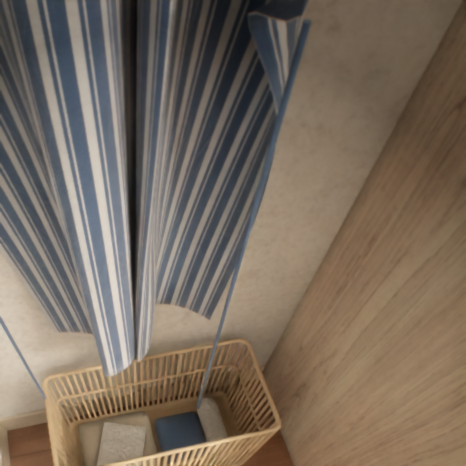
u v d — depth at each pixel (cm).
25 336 61.8
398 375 50.4
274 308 70.8
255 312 70.5
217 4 28.2
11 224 42.8
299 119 39.8
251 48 31.0
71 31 22.7
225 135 37.9
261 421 73.6
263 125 35.2
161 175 38.2
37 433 90.2
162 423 87.4
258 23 25.0
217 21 29.2
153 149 29.6
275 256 58.1
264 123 35.0
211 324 70.9
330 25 32.8
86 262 37.4
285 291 66.7
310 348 70.3
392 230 46.3
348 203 51.7
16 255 46.9
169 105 32.4
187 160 40.1
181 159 39.6
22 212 41.4
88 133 27.6
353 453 64.0
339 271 57.6
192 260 53.6
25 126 32.7
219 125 37.1
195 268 54.7
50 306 55.8
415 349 46.8
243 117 36.0
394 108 40.9
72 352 68.8
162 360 78.7
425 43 35.7
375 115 41.2
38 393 79.3
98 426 88.4
